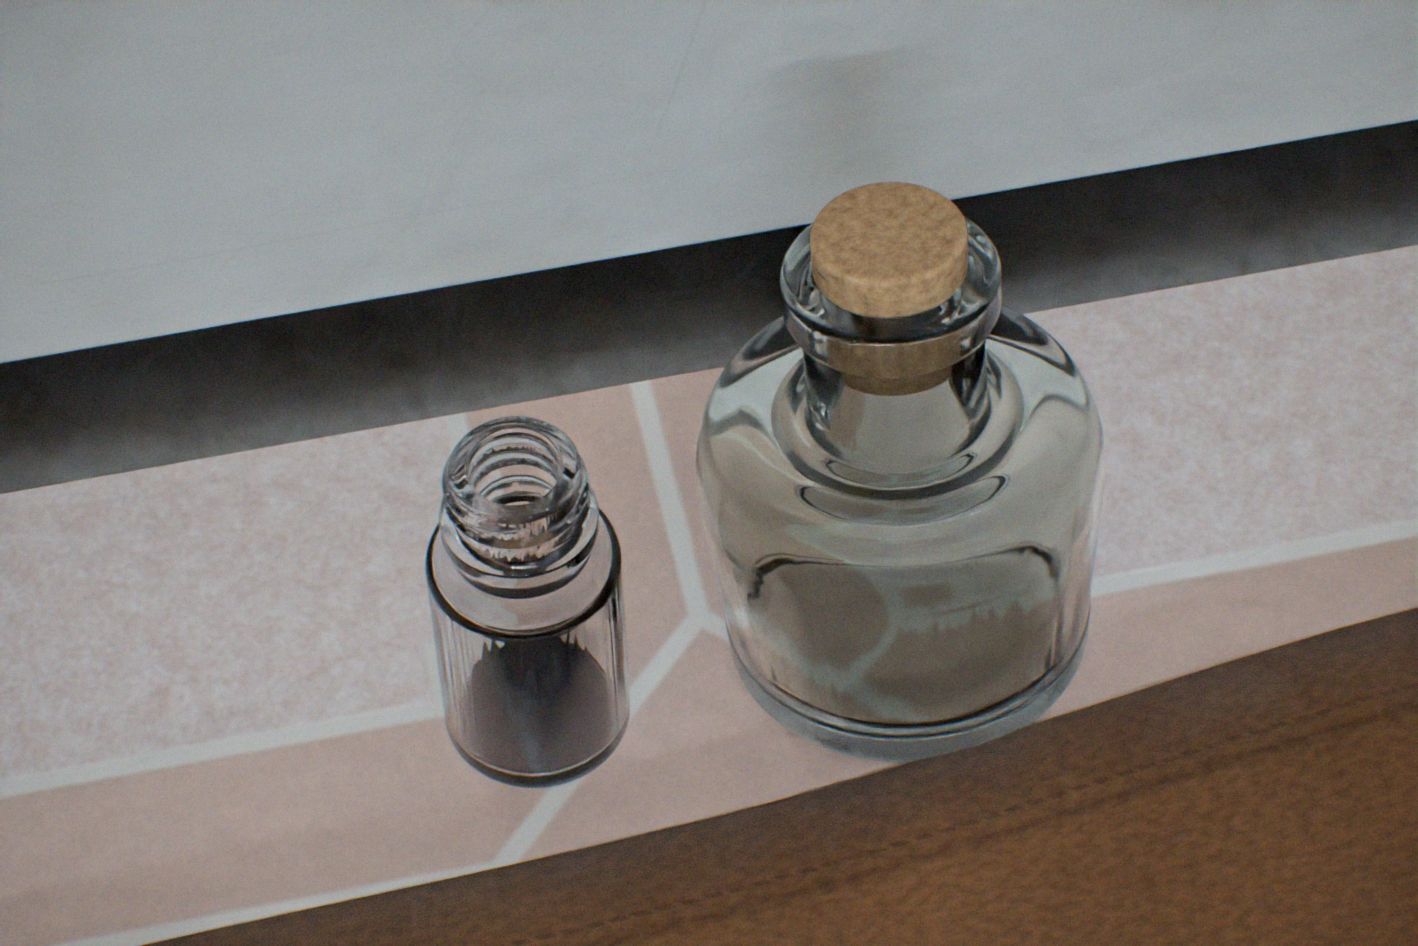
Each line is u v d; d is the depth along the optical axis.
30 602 0.537
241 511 0.545
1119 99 0.544
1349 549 0.539
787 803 0.505
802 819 0.504
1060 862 0.499
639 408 0.555
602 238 0.545
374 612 0.535
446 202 0.532
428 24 0.504
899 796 0.506
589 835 0.514
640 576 0.538
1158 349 0.560
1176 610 0.534
